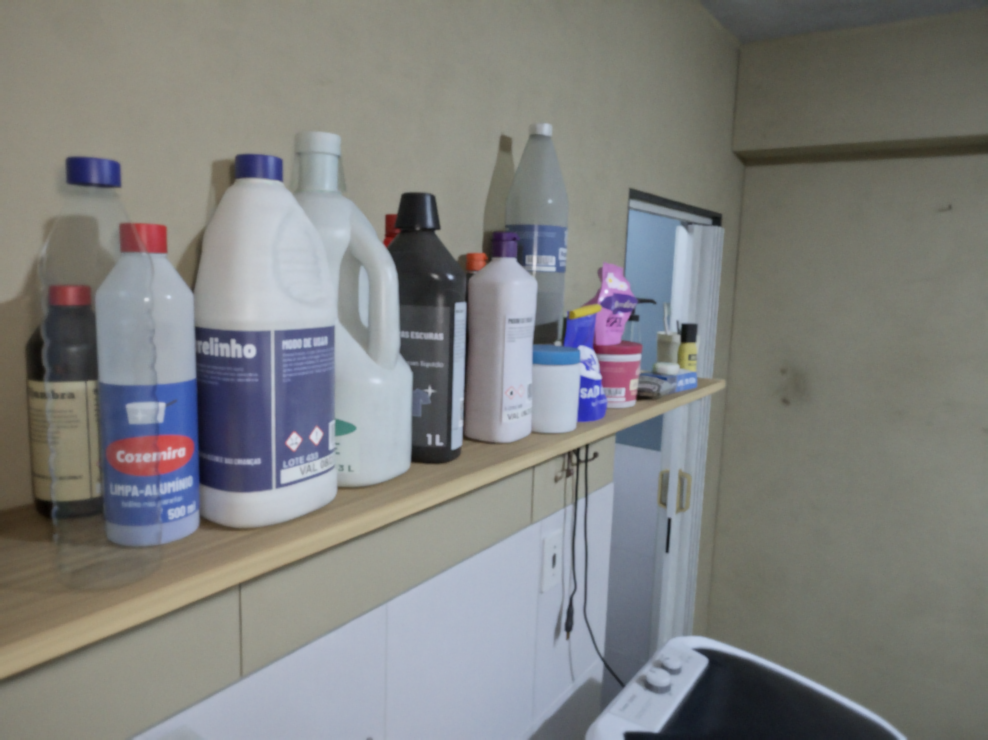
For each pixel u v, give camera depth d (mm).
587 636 1665
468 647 1243
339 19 866
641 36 1577
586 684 1690
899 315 2119
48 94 611
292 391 592
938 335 2067
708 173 2044
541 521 1417
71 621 431
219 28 735
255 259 560
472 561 1225
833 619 2310
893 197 2099
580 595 1608
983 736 2095
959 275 2023
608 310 1149
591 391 1054
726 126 2135
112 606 452
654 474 2487
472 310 896
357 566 987
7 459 615
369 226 740
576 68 1353
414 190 1012
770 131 2128
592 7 1379
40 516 600
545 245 1120
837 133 2023
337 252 700
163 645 751
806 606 2356
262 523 585
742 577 2472
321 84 854
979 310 2004
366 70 912
